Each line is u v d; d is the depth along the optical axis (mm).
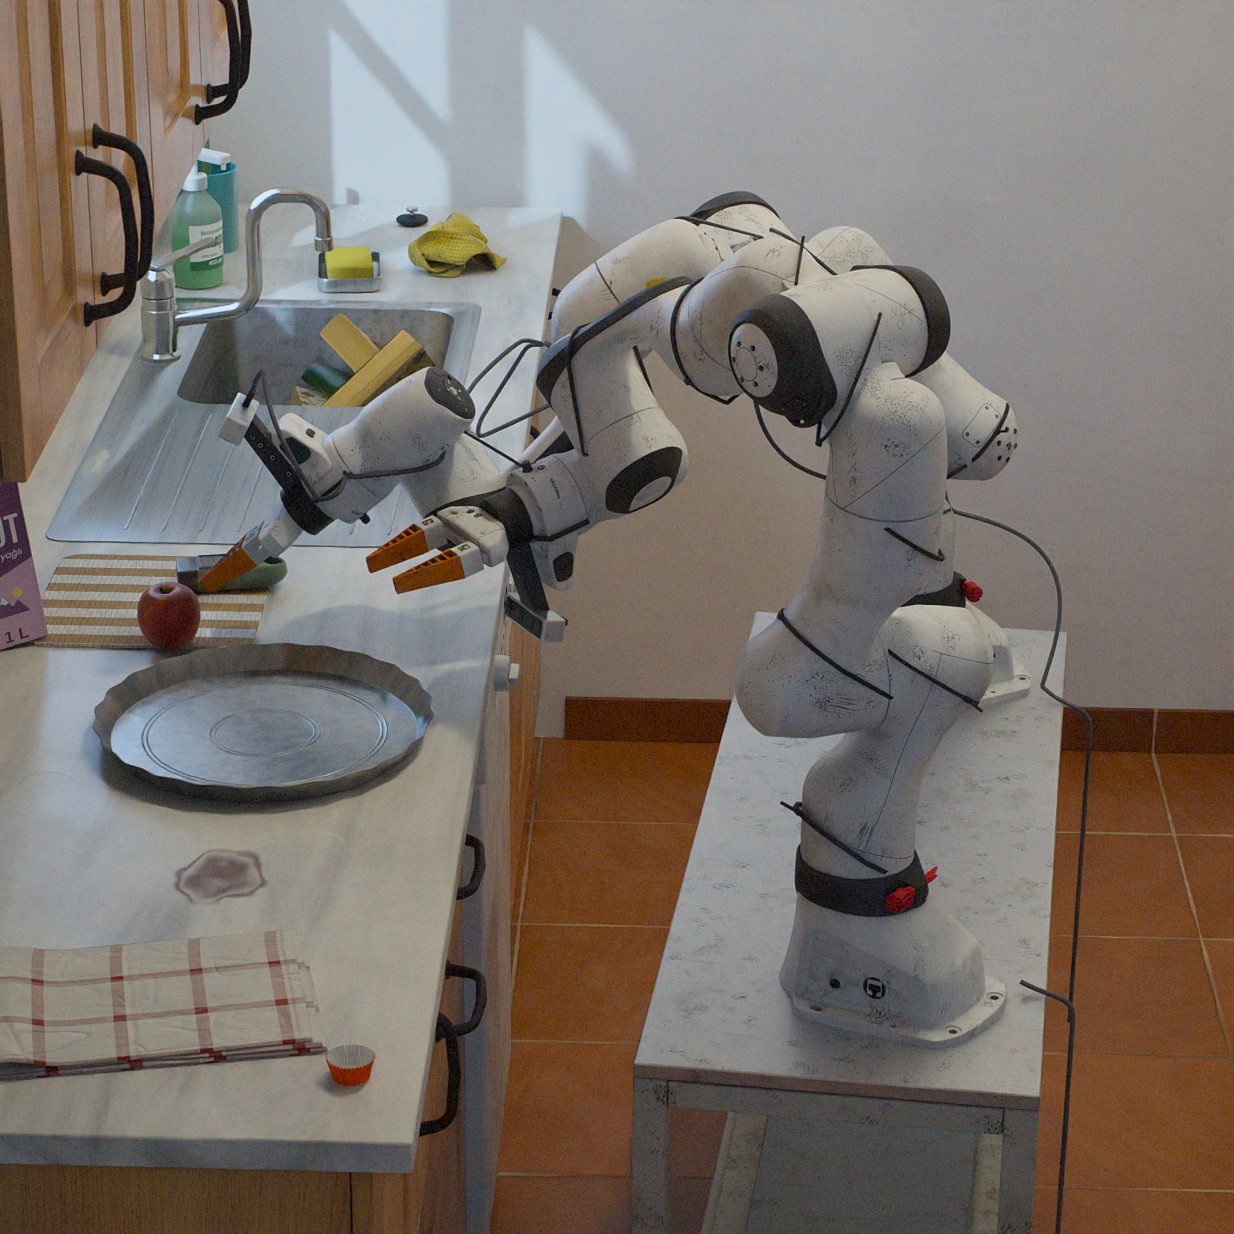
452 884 3118
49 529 3897
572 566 3466
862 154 5075
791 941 3295
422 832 3212
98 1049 2827
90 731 3409
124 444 4153
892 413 3003
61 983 2928
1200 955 4840
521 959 4811
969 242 5125
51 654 3581
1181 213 5097
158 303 4401
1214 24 4979
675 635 5403
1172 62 5004
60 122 2651
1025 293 5155
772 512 5313
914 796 3208
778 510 5311
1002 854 3563
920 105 5042
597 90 5047
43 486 4027
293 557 3833
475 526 3416
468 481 3525
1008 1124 3138
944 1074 3156
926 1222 3768
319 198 4352
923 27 4994
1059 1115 4443
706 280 3160
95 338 2799
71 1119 2741
